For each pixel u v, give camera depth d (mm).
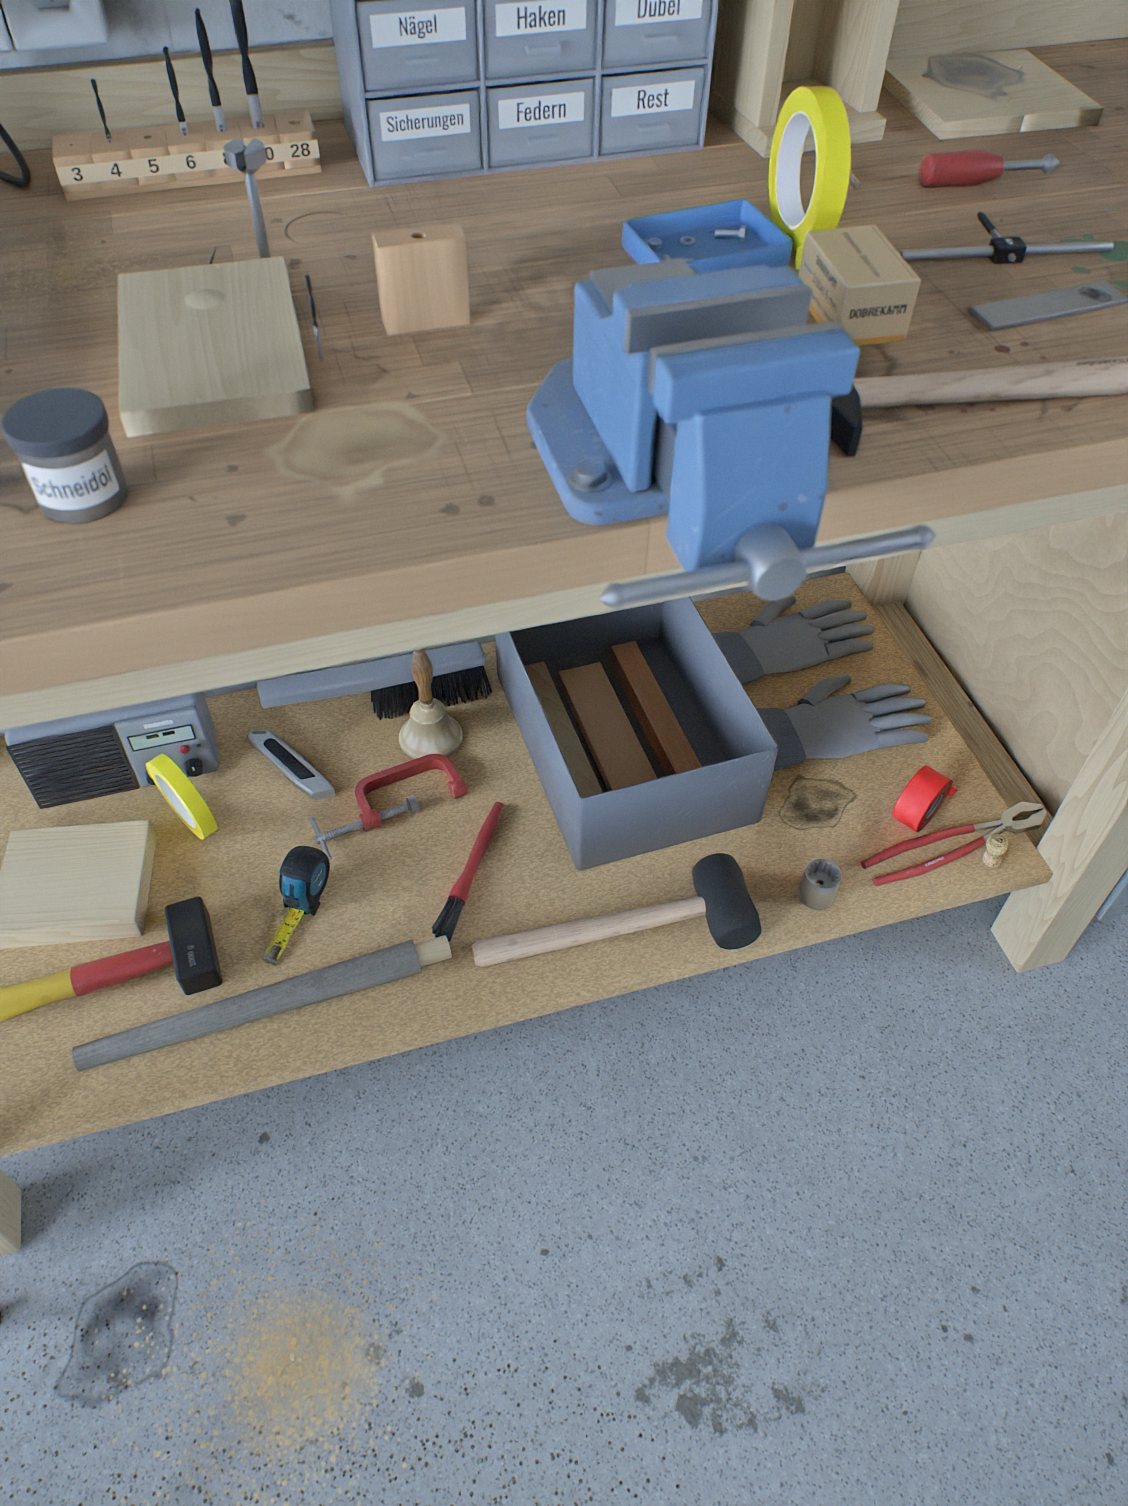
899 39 1142
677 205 947
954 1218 1281
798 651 1558
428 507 686
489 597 685
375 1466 1121
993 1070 1395
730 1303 1221
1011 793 1456
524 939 1258
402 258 772
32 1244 1251
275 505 686
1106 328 829
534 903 1318
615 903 1319
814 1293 1228
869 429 744
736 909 1250
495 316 829
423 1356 1184
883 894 1332
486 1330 1201
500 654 1488
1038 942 1422
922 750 1475
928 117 1049
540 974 1259
